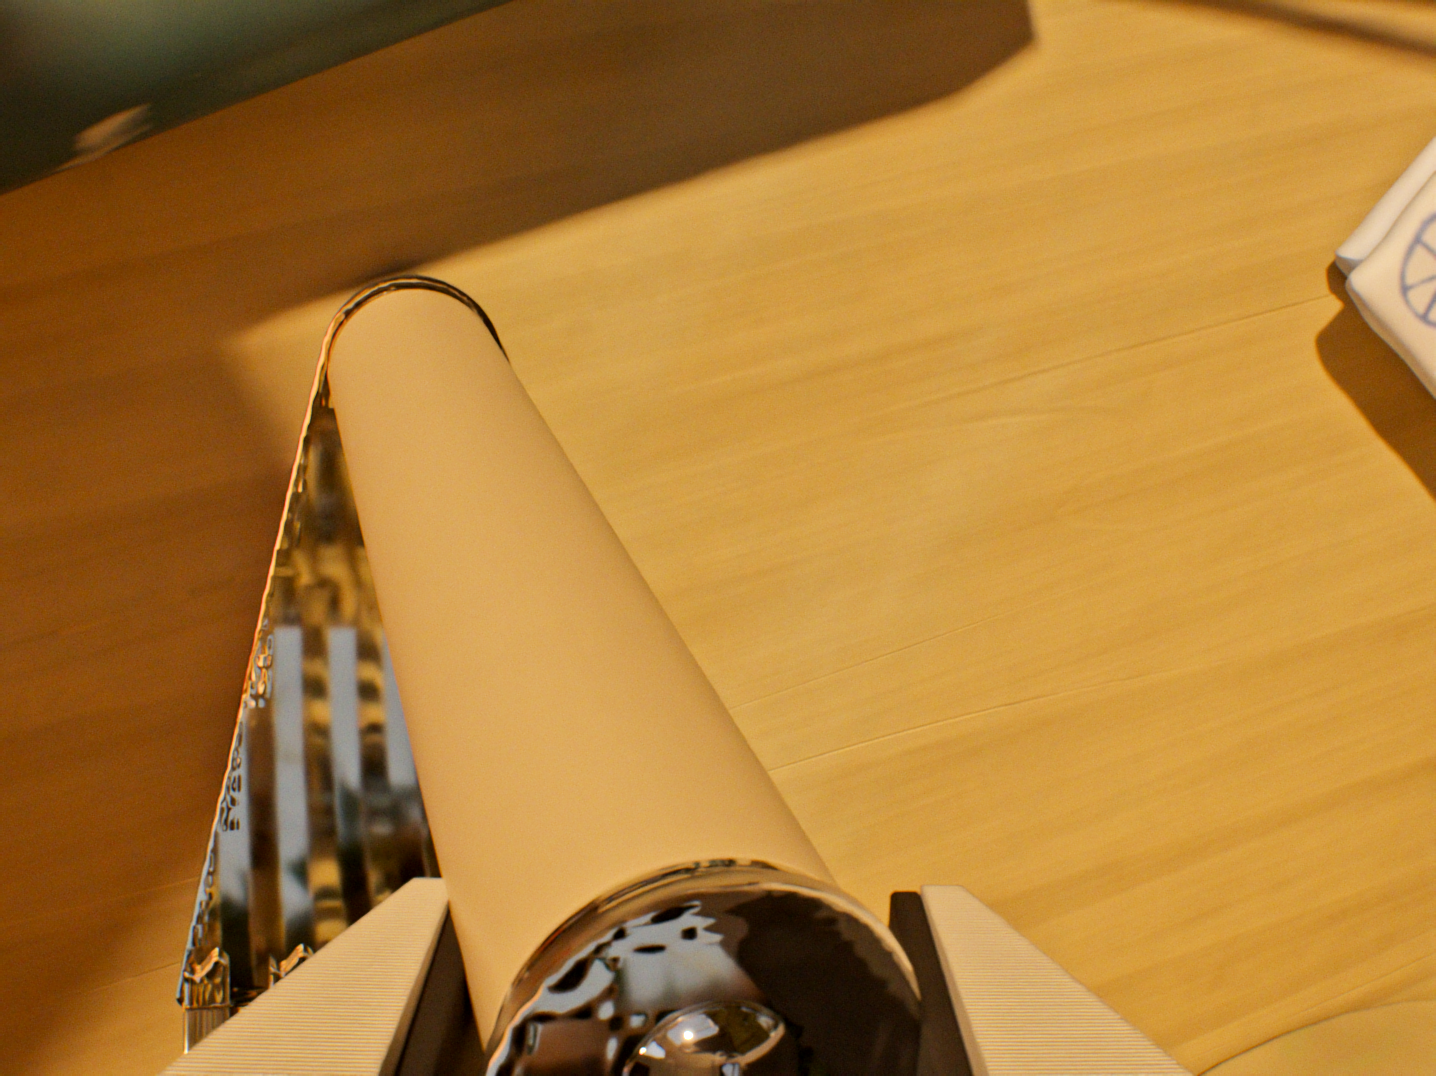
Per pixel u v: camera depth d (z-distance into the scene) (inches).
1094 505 9.49
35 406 7.31
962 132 8.31
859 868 9.95
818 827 9.72
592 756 3.38
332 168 7.35
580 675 3.72
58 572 7.63
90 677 7.88
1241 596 10.14
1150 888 10.86
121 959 8.52
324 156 7.32
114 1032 8.68
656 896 2.84
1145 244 8.93
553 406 8.15
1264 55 8.72
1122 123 8.59
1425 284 8.85
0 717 7.80
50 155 6.01
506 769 3.49
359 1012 3.01
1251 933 11.38
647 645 3.96
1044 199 8.61
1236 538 9.94
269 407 7.67
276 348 7.58
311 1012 3.00
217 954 8.61
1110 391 9.22
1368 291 8.82
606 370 8.17
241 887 8.51
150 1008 8.69
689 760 3.38
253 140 7.19
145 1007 8.68
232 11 5.79
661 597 8.77
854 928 3.00
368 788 8.52
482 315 7.68
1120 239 8.86
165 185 7.14
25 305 7.13
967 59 8.17
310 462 7.70
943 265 8.57
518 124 7.56
